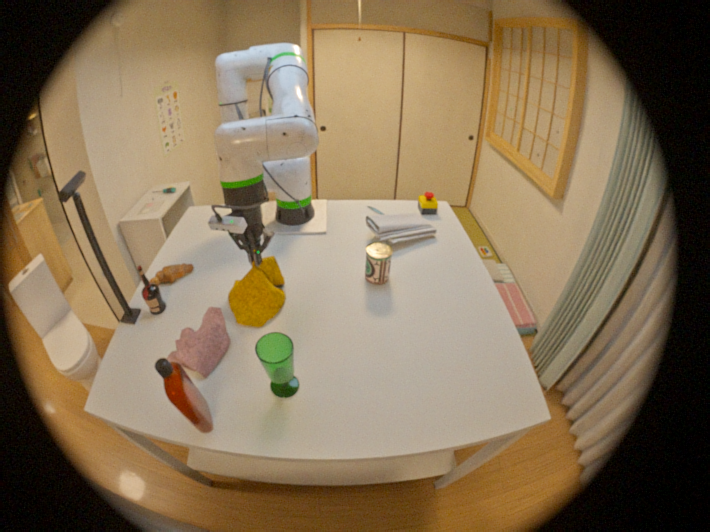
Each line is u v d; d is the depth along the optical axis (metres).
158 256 1.017
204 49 2.061
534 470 1.037
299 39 2.512
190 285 0.899
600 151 1.115
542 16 1.219
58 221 3.168
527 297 2.008
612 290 0.967
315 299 0.863
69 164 1.029
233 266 0.975
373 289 0.894
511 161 2.193
